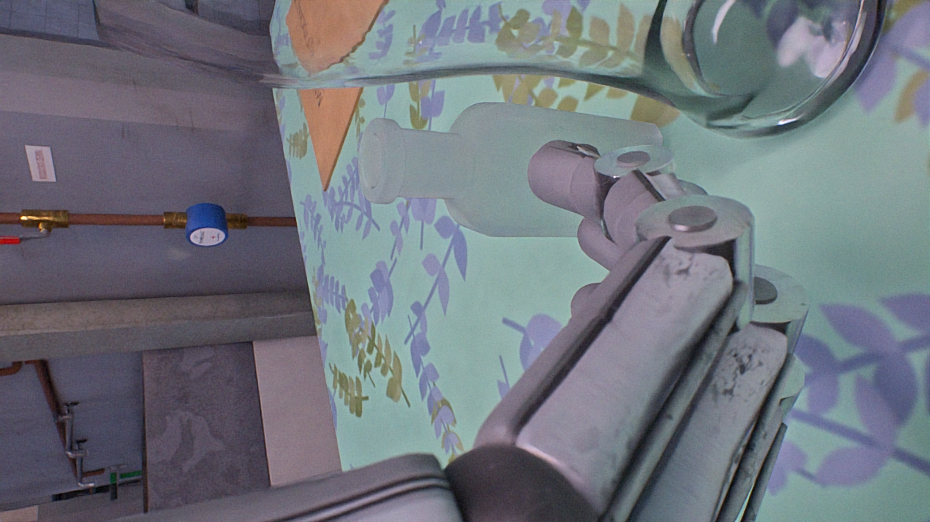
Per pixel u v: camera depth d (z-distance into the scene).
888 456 0.174
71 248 1.416
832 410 0.188
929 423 0.165
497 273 0.357
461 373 0.399
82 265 1.486
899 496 0.172
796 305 0.093
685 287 0.068
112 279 1.577
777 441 0.108
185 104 1.213
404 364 0.482
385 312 0.516
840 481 0.186
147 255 1.528
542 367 0.059
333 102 0.619
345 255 0.607
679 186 0.093
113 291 1.629
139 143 1.189
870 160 0.177
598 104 0.278
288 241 1.659
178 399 1.724
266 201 1.472
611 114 0.270
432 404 0.439
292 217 1.458
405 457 0.051
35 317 1.553
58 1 4.303
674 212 0.079
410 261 0.467
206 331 1.718
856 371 0.181
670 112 0.241
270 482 1.718
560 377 0.057
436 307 0.429
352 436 0.601
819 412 0.191
